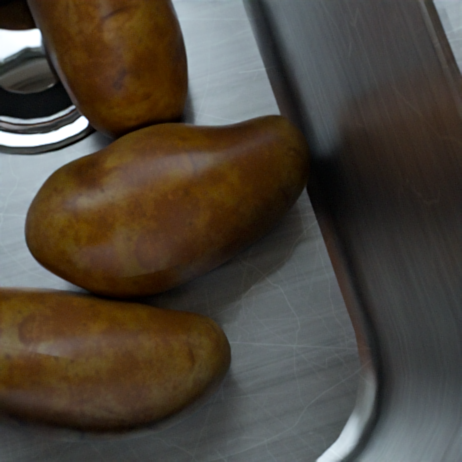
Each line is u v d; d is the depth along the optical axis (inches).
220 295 16.96
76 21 15.03
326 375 16.73
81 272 15.19
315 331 16.86
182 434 16.56
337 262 17.02
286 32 16.55
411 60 11.46
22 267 17.03
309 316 16.90
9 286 15.46
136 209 15.04
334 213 16.96
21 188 17.27
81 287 15.56
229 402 16.65
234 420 16.60
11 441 16.53
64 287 16.97
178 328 15.41
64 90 17.56
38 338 14.63
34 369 14.43
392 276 14.71
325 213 17.14
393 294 14.94
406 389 15.09
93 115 15.86
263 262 17.06
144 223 15.08
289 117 17.45
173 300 16.94
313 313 16.91
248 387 16.69
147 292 15.67
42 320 14.84
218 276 17.01
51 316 14.93
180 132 15.67
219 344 15.62
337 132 15.33
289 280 17.01
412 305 14.17
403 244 13.76
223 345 15.69
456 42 10.59
